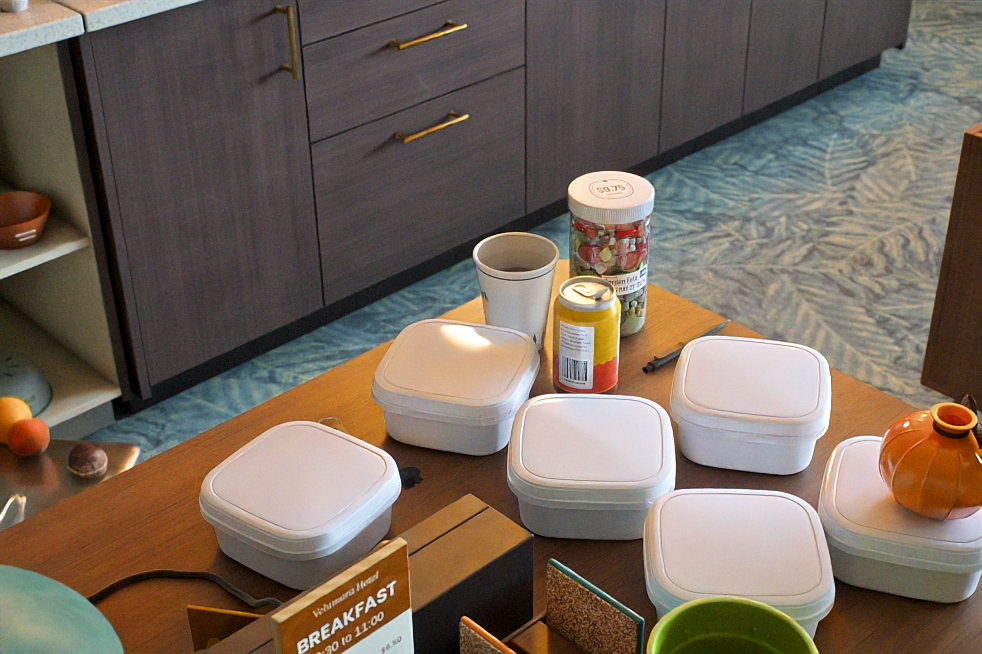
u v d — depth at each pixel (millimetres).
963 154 2481
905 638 1144
